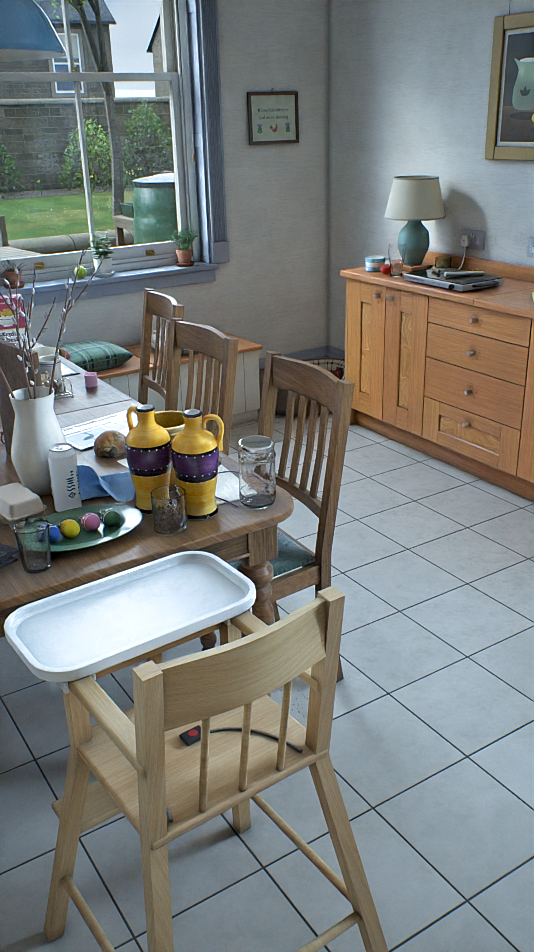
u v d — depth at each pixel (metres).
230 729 1.586
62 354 4.156
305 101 4.918
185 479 1.963
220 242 4.879
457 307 3.842
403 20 4.354
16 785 2.271
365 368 4.532
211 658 1.243
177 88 4.616
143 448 1.970
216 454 1.962
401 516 3.711
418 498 3.878
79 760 1.576
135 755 1.299
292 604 3.071
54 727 2.483
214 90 4.580
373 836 2.080
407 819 2.127
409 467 4.217
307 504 2.517
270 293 5.207
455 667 2.699
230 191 4.842
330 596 1.375
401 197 4.217
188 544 1.905
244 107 4.724
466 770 2.279
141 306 4.770
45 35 1.787
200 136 4.662
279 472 2.639
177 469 1.962
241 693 1.295
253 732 1.581
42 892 1.955
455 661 2.729
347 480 4.089
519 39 3.775
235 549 2.068
